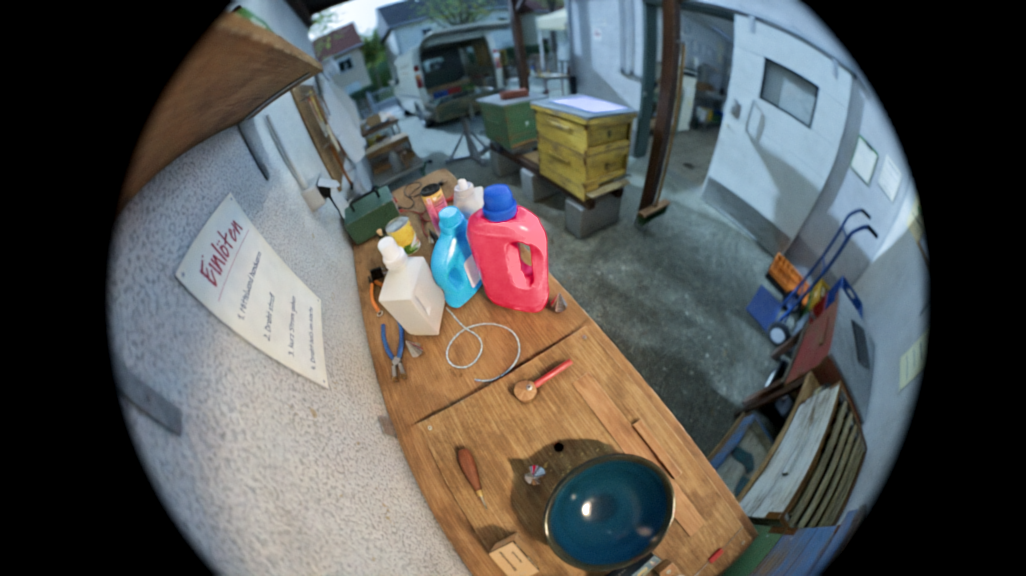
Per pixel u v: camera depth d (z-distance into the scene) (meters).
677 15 0.544
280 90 0.211
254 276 0.233
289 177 0.434
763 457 0.716
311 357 0.313
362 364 0.497
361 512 0.207
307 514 0.129
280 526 0.086
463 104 2.197
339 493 0.199
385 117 2.965
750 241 1.745
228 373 0.134
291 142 0.471
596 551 0.244
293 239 0.397
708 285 1.543
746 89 0.979
